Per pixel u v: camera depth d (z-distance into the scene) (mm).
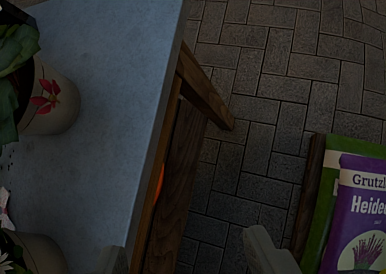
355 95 1063
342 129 1060
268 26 1202
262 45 1191
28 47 237
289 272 98
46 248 303
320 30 1137
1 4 313
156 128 336
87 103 354
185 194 915
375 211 683
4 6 317
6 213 363
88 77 359
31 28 247
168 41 337
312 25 1148
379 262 652
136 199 320
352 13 1106
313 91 1109
